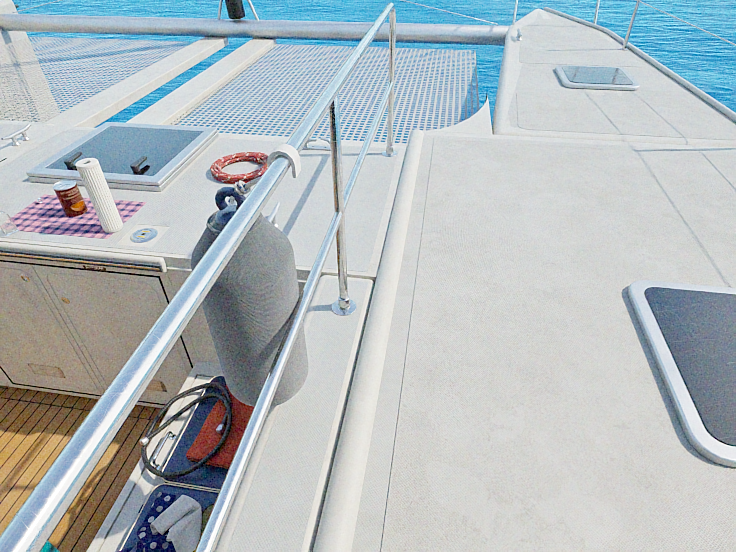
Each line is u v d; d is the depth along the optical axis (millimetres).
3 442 2057
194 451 1446
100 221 1609
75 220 1699
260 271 765
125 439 2063
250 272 759
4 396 2254
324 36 4859
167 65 4215
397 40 4783
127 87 3725
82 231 1641
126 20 5103
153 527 1306
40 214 1734
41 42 5117
